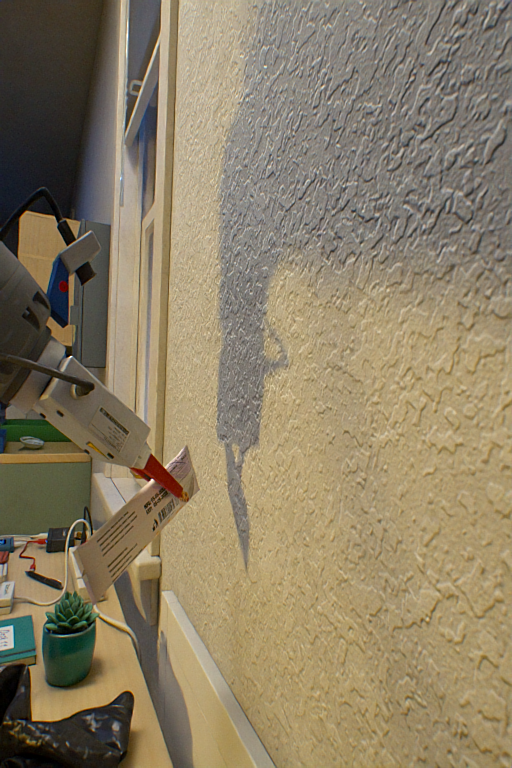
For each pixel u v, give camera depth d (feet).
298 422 1.226
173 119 2.555
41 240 6.675
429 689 0.793
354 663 0.982
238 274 1.640
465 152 0.758
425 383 0.822
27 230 6.591
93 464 5.974
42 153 11.323
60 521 6.009
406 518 0.855
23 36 7.391
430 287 0.818
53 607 3.019
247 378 1.541
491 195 0.711
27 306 1.142
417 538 0.829
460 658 0.737
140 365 4.384
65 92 8.800
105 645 2.630
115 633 2.759
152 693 2.641
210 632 1.795
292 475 1.247
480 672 0.704
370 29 0.995
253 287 1.518
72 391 1.142
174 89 2.554
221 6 1.894
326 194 1.134
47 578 3.347
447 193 0.789
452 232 0.777
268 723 1.331
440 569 0.779
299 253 1.247
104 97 6.065
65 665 2.236
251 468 1.491
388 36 0.941
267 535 1.372
